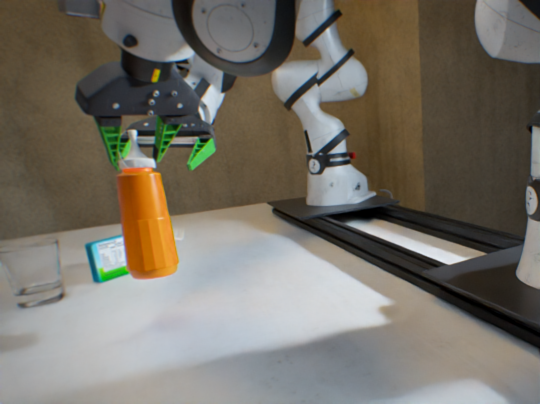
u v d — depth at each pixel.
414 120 1.799
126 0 0.408
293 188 1.984
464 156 1.921
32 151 1.458
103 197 1.592
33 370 0.524
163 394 0.461
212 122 0.812
